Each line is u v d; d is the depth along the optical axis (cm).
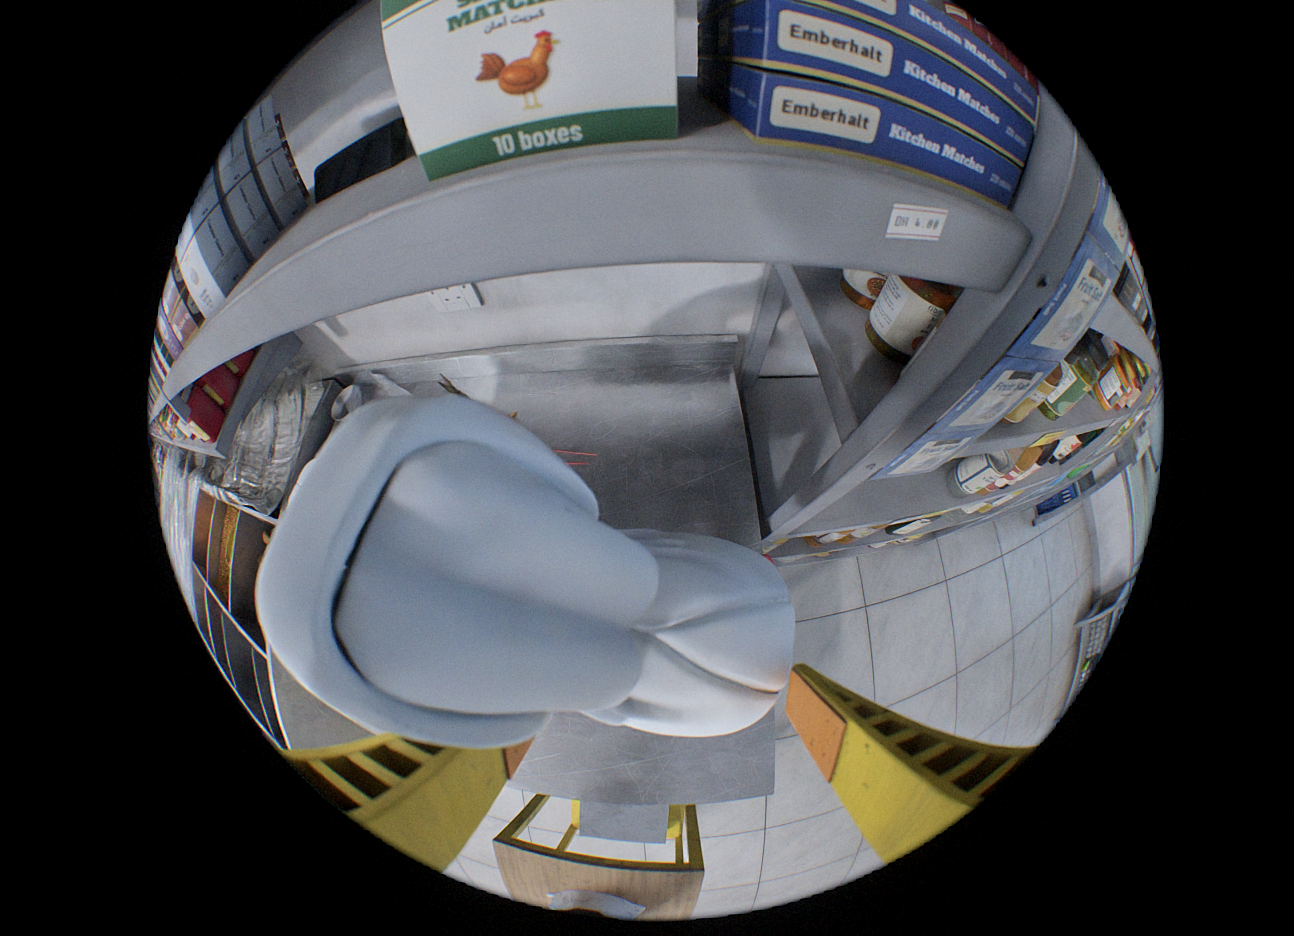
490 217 7.8
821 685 6.7
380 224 7.2
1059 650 60.0
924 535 102.6
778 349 59.1
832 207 7.7
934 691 78.8
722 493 47.0
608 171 7.1
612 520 45.5
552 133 6.8
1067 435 23.9
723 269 44.7
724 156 6.8
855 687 87.8
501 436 5.3
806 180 7.1
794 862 40.5
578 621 5.8
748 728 29.9
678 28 18.7
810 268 34.6
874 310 27.0
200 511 38.6
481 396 57.8
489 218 7.8
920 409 16.5
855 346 28.2
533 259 9.2
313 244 7.0
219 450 25.6
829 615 104.4
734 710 6.7
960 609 95.5
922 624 96.1
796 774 71.4
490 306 48.7
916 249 8.4
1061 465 47.4
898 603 102.7
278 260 7.3
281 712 17.1
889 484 51.8
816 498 30.8
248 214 7.6
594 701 5.0
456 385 59.5
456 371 58.5
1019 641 77.0
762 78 5.6
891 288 23.8
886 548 102.2
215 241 5.4
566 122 6.6
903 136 6.1
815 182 7.1
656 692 5.9
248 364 33.8
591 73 5.5
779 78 5.5
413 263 8.7
